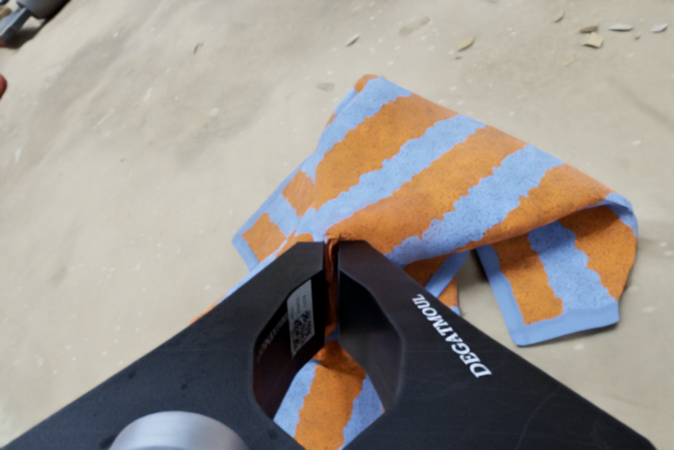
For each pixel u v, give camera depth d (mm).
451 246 119
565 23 187
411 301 82
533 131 165
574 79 169
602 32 176
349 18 270
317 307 100
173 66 353
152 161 285
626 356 115
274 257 152
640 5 174
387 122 141
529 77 180
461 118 149
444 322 75
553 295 125
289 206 194
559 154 155
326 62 255
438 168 129
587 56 173
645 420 106
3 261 304
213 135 268
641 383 110
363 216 119
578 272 125
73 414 54
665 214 129
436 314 78
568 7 191
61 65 500
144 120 322
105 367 201
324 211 126
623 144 146
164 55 375
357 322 96
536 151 131
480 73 194
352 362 116
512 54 191
